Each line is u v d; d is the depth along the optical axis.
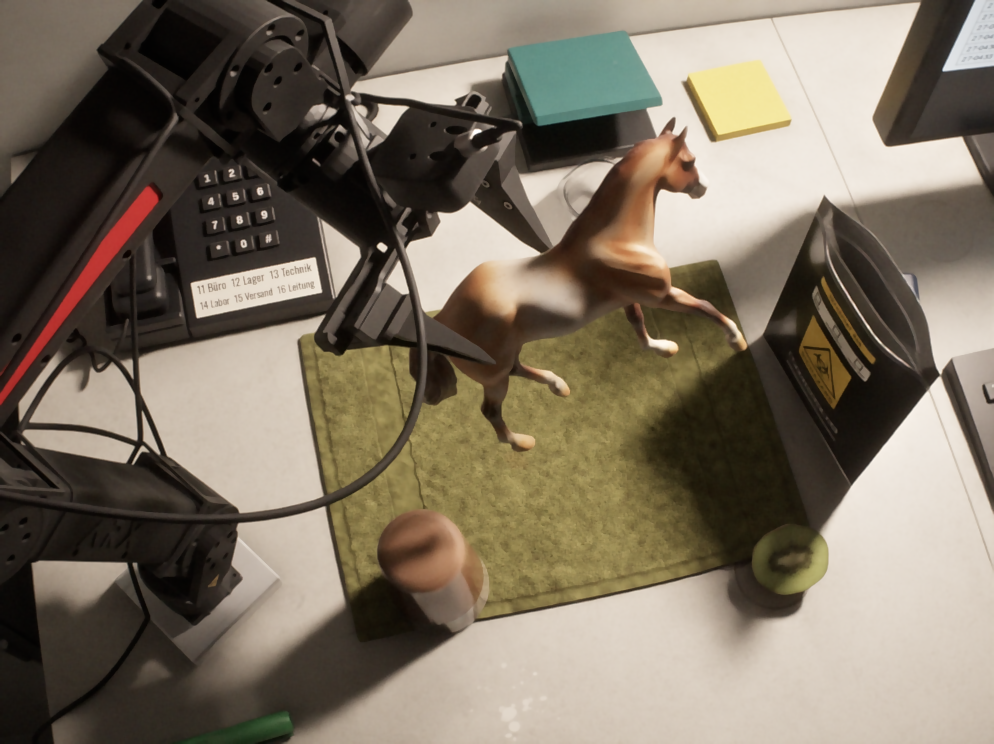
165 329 0.965
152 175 0.506
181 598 0.826
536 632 0.897
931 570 0.919
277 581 0.893
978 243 1.046
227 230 0.984
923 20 0.827
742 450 0.956
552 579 0.910
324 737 0.861
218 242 0.979
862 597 0.910
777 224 1.048
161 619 0.876
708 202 1.056
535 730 0.866
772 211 1.054
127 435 0.956
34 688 1.159
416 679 0.881
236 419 0.964
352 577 0.908
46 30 0.938
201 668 0.879
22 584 1.077
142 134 0.497
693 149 1.080
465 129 0.554
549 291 0.664
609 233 0.652
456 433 0.958
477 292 0.672
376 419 0.962
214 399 0.971
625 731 0.867
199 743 0.839
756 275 1.026
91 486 0.633
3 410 0.504
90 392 0.971
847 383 0.854
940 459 0.959
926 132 0.937
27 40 0.942
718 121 1.079
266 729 0.845
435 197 0.555
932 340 1.004
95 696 0.867
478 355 0.665
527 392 0.973
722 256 1.034
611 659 0.889
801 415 0.973
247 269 0.982
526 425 0.962
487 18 1.071
